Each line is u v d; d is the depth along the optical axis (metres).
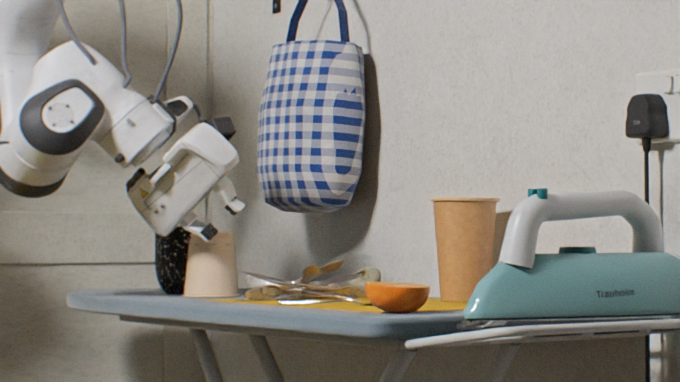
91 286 2.681
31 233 2.616
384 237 2.386
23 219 2.609
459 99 2.246
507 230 1.709
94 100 2.085
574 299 1.707
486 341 1.658
